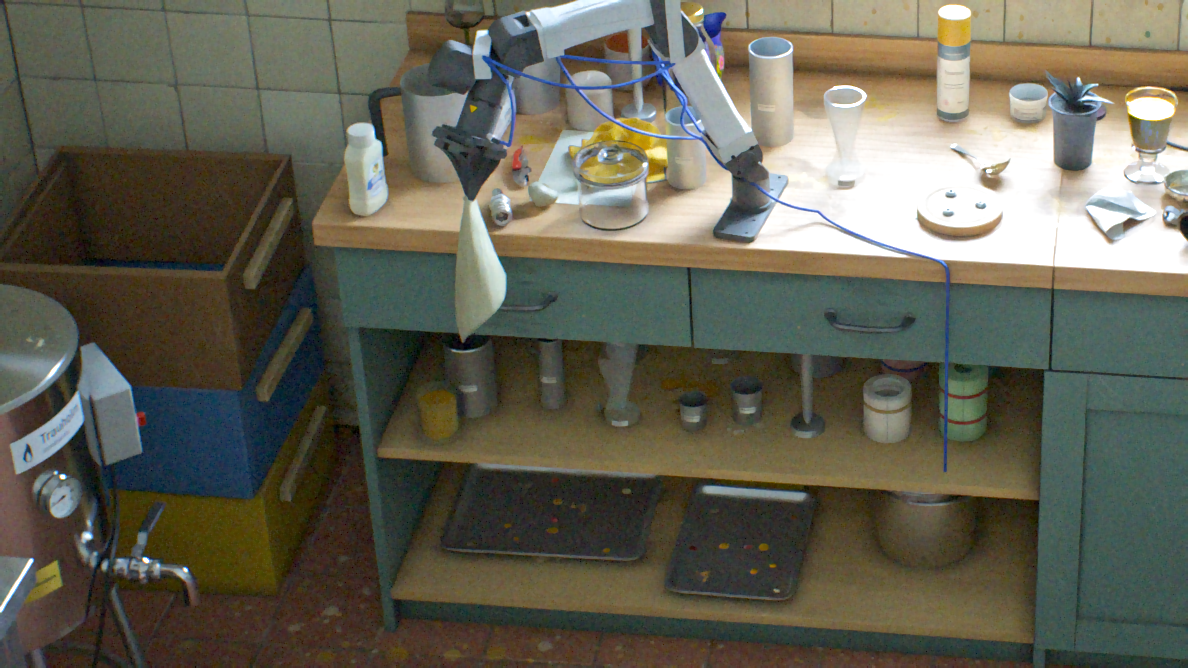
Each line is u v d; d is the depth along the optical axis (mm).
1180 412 4298
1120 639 4562
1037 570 4504
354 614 4801
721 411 4649
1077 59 4625
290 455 4878
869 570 4750
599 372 4751
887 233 4226
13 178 4911
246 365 4607
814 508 4904
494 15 4734
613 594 4693
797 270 4200
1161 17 4592
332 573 4901
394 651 4716
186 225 4898
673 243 4201
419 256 4295
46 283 4500
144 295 4499
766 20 4678
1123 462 4373
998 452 4547
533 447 4558
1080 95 4369
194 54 4842
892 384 4585
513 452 4546
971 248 4188
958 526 4724
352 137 4206
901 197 4322
